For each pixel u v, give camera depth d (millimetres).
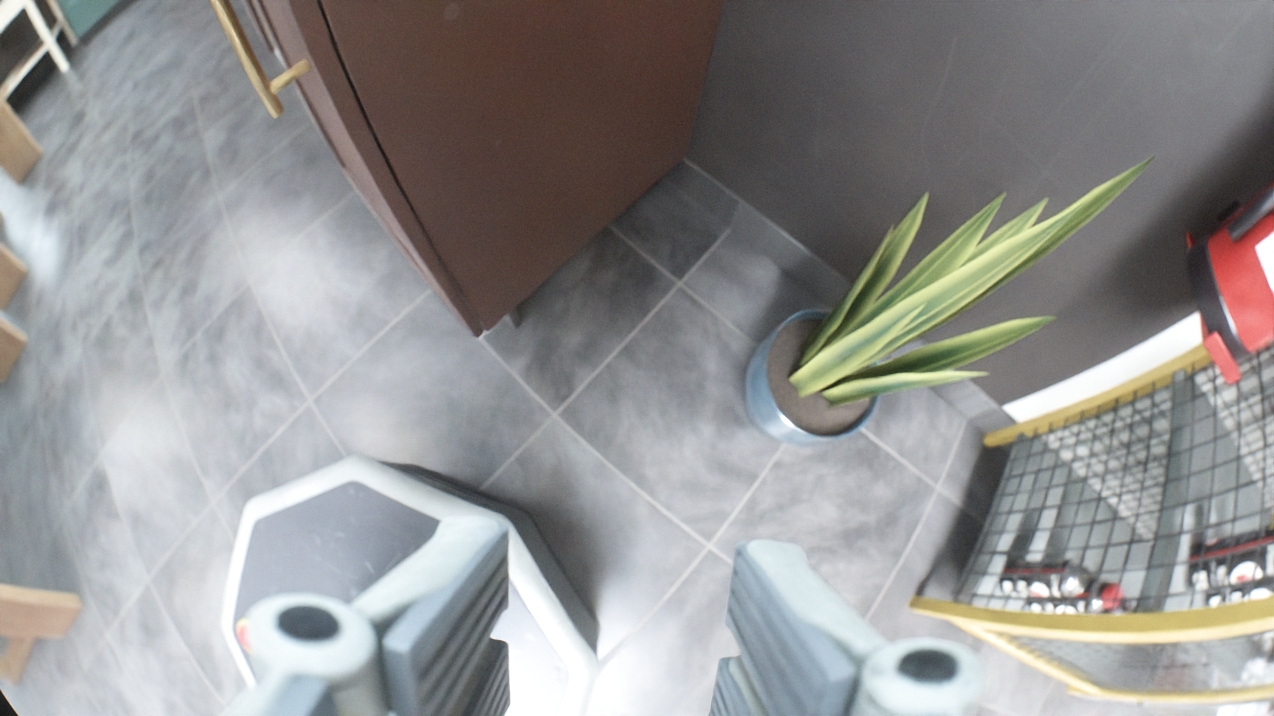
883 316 387
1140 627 168
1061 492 598
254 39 1152
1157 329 389
